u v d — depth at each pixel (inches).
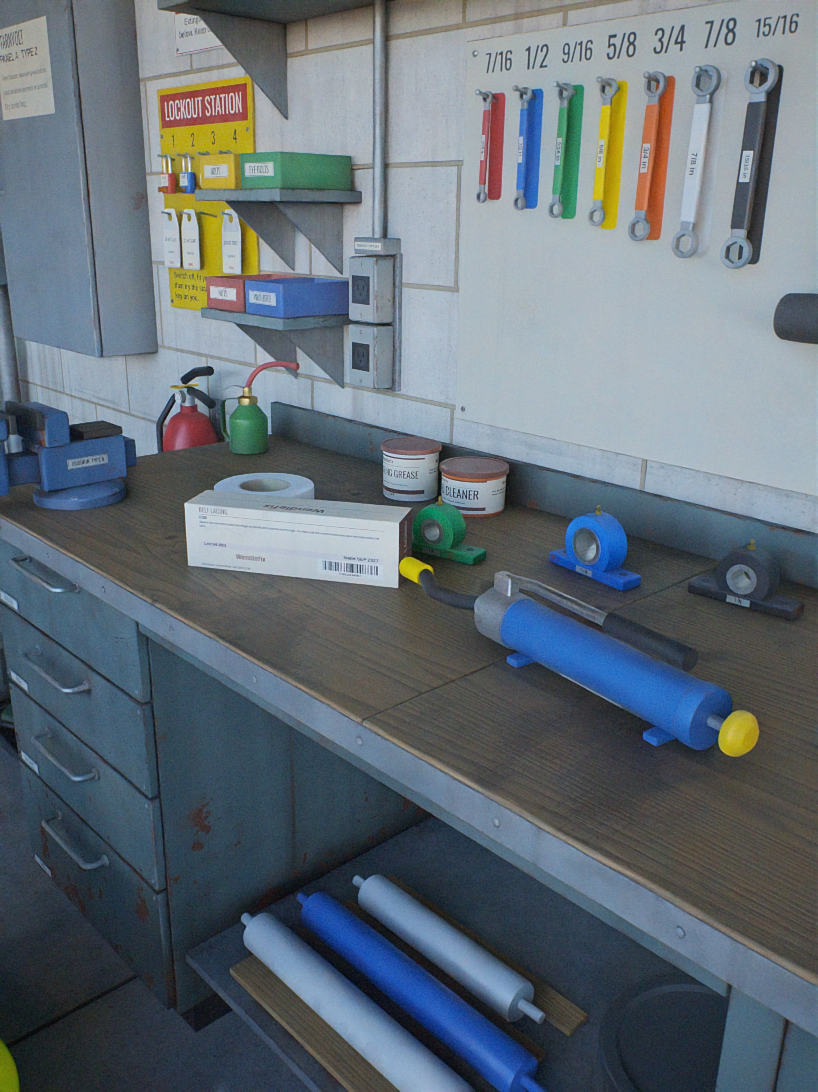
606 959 61.98
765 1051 28.68
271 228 75.45
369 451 74.64
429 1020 55.08
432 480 64.90
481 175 59.74
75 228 89.97
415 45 63.70
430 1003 55.42
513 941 63.40
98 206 88.93
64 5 82.79
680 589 50.15
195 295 88.80
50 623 63.07
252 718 61.15
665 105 51.21
